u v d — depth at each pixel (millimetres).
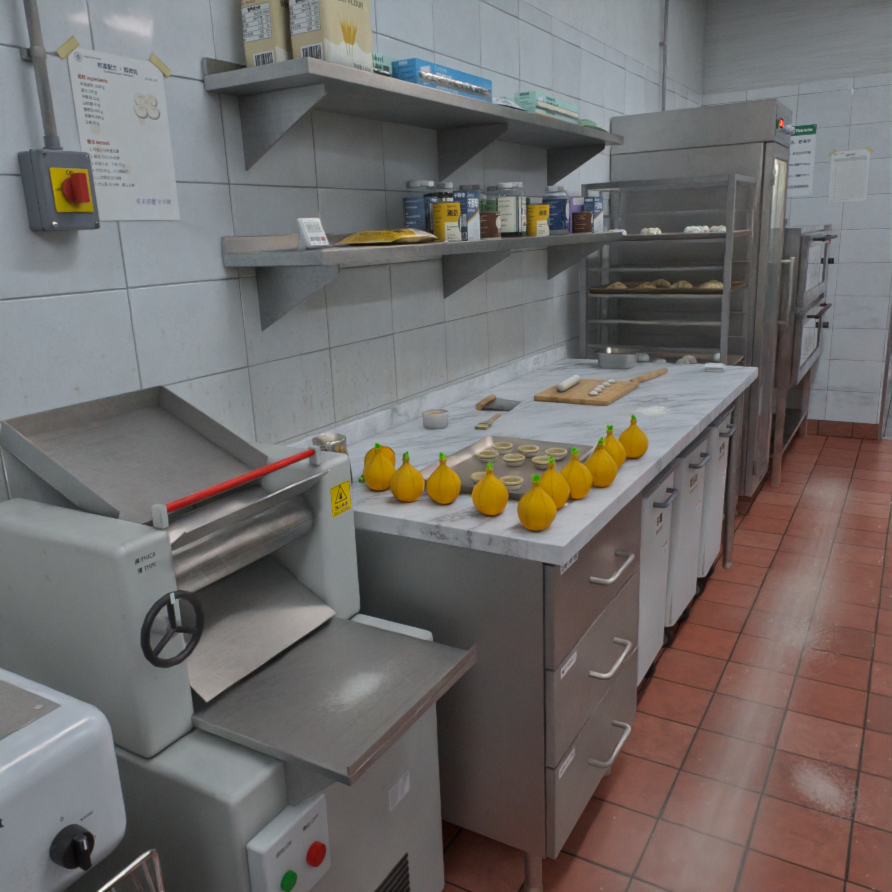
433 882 1641
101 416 1516
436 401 2558
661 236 3255
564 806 1639
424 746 1551
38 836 805
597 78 3548
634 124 3680
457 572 1566
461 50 2526
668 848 1845
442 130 2431
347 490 1535
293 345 1976
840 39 4692
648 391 2723
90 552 1120
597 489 1730
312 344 2038
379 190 2225
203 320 1718
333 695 1280
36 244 1378
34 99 1350
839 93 4760
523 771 1604
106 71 1458
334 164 2043
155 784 1181
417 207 2168
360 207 2155
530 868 1700
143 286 1578
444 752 1701
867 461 4685
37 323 1393
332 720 1214
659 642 2472
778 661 2605
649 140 3664
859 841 1843
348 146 2085
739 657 2639
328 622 1523
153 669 1166
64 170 1340
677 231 3700
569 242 2715
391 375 2363
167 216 1607
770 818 1924
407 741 1492
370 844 1414
